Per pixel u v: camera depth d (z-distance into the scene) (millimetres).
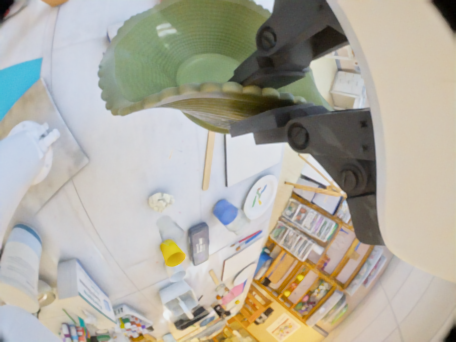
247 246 872
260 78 53
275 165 711
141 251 438
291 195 2917
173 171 410
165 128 351
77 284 234
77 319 325
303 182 2721
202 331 1275
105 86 64
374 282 1628
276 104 71
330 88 2449
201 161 453
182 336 1043
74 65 169
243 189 628
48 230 230
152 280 517
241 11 107
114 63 72
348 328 1305
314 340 1828
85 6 109
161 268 521
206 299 893
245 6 102
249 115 88
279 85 70
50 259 240
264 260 2855
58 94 172
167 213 449
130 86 76
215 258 718
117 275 407
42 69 123
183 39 120
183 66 134
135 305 510
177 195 448
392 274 1223
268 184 729
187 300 704
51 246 240
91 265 336
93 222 312
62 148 210
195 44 131
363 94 2115
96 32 162
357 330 1040
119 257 393
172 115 348
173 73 123
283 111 55
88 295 259
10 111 97
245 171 575
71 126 216
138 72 86
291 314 2379
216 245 675
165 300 521
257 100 68
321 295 2042
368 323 944
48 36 94
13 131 114
